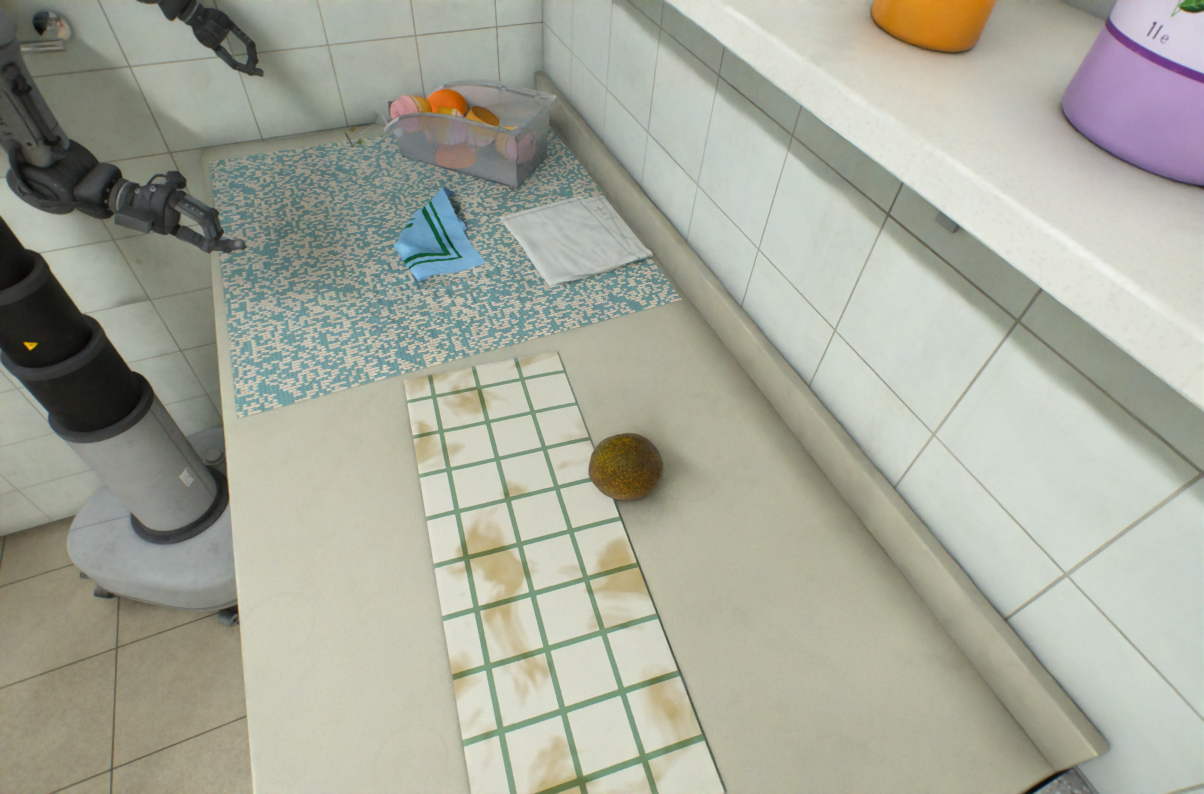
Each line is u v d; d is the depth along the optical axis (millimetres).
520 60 1280
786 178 715
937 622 649
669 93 893
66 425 1079
